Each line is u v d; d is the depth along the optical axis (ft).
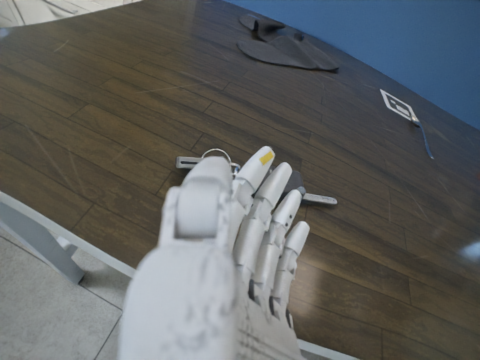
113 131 0.718
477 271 0.810
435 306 0.653
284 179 0.516
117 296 2.327
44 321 1.973
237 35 1.551
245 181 0.440
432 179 1.145
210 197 0.175
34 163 0.567
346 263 0.665
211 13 1.753
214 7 1.899
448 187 1.155
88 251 0.560
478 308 0.697
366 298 0.609
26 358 1.802
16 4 3.690
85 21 1.144
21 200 0.499
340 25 2.011
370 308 0.593
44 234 1.454
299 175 0.762
